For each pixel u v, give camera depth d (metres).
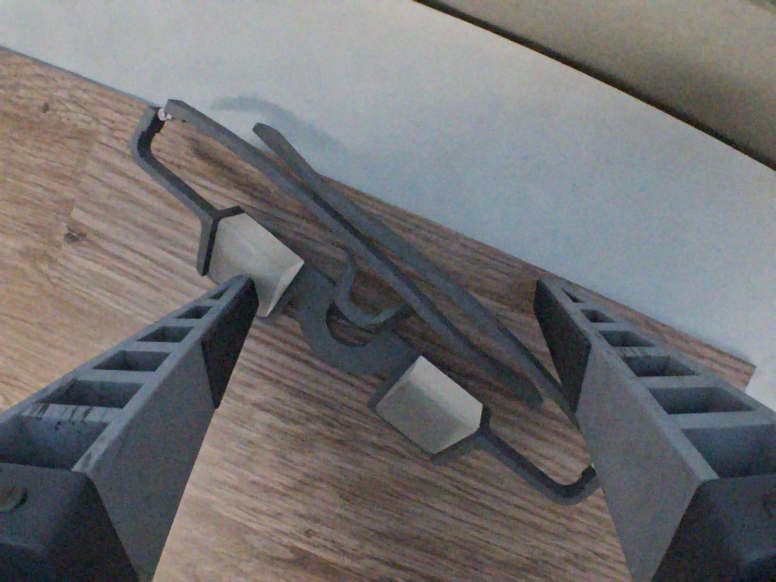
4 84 0.145
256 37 0.142
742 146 0.188
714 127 0.184
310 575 0.157
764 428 0.070
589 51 0.174
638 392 0.080
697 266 0.143
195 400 0.097
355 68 0.142
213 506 0.156
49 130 0.146
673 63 0.154
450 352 0.147
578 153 0.141
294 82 0.143
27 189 0.148
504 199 0.144
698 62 0.146
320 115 0.144
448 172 0.144
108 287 0.150
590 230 0.144
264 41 0.143
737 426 0.070
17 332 0.154
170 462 0.085
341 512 0.154
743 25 0.117
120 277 0.150
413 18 0.140
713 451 0.072
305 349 0.149
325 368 0.149
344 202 0.117
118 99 0.144
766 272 0.142
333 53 0.142
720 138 0.191
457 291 0.115
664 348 0.094
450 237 0.143
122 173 0.146
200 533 0.158
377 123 0.144
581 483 0.123
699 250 0.142
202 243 0.133
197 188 0.145
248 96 0.145
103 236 0.149
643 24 0.141
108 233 0.148
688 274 0.143
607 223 0.143
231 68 0.144
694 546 0.059
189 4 0.142
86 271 0.150
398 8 0.140
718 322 0.144
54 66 0.146
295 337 0.149
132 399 0.077
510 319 0.145
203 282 0.148
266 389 0.151
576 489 0.123
